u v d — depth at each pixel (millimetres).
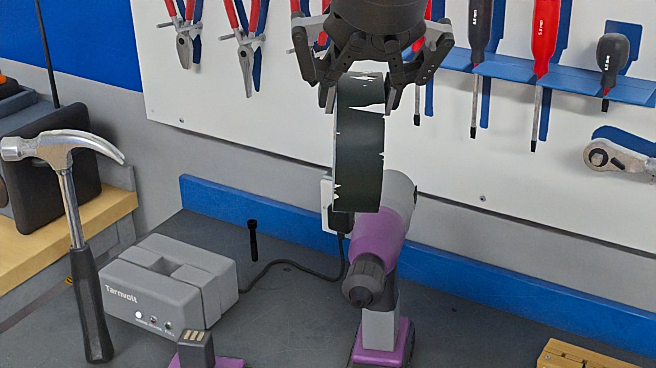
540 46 936
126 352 1141
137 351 1142
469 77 1050
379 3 641
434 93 1086
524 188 1077
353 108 752
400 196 1005
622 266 1088
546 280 1158
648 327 1083
